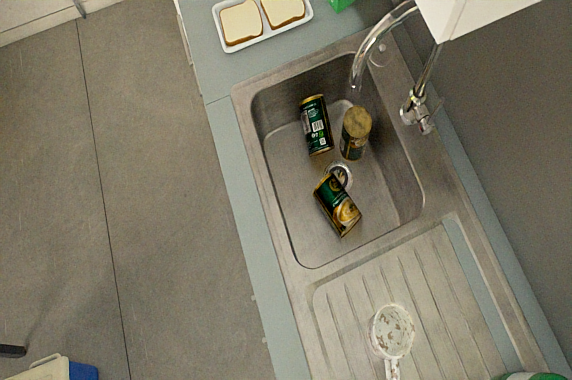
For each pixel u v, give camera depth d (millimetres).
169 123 2015
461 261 865
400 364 804
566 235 707
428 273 861
